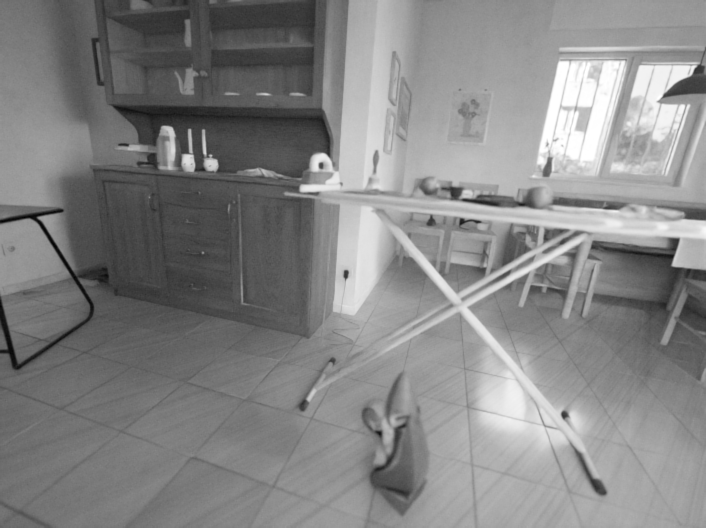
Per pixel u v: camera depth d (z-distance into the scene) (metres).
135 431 1.152
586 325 2.321
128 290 2.202
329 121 1.730
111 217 2.038
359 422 1.273
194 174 1.763
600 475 1.112
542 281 2.961
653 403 1.513
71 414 1.204
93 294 2.231
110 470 1.003
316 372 1.565
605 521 0.958
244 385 1.435
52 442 1.082
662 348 2.058
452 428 1.277
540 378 1.647
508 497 1.012
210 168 2.013
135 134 2.358
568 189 3.264
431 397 1.448
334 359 1.638
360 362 1.313
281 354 1.692
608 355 1.923
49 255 2.340
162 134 1.875
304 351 1.735
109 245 2.099
